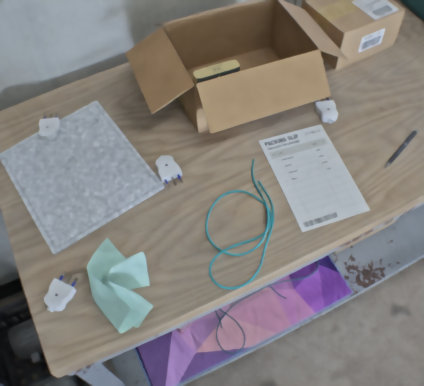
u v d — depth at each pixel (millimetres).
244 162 908
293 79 869
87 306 758
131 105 990
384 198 863
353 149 924
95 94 1010
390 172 894
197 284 779
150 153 922
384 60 1064
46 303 744
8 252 1490
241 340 1398
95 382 900
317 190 872
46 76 1031
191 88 859
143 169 897
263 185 880
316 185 878
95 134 944
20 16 879
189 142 935
